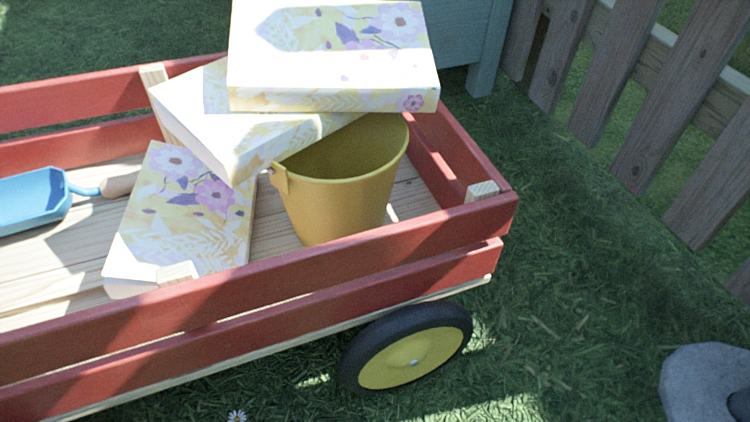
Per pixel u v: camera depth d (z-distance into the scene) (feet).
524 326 2.161
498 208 1.439
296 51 1.480
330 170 1.967
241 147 1.360
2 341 1.083
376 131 1.789
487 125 3.130
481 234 1.512
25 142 1.921
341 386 1.951
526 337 2.123
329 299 1.455
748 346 2.120
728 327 2.184
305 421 1.852
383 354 1.663
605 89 2.516
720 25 1.882
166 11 4.223
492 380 1.984
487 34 3.052
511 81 3.574
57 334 1.122
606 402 1.933
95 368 1.280
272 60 1.446
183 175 1.828
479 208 1.409
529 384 1.976
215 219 1.744
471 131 3.142
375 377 1.782
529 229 2.564
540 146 3.052
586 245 2.497
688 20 1.999
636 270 2.394
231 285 1.231
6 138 2.974
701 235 2.196
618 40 2.359
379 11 1.632
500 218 1.485
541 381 1.986
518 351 2.076
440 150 1.818
